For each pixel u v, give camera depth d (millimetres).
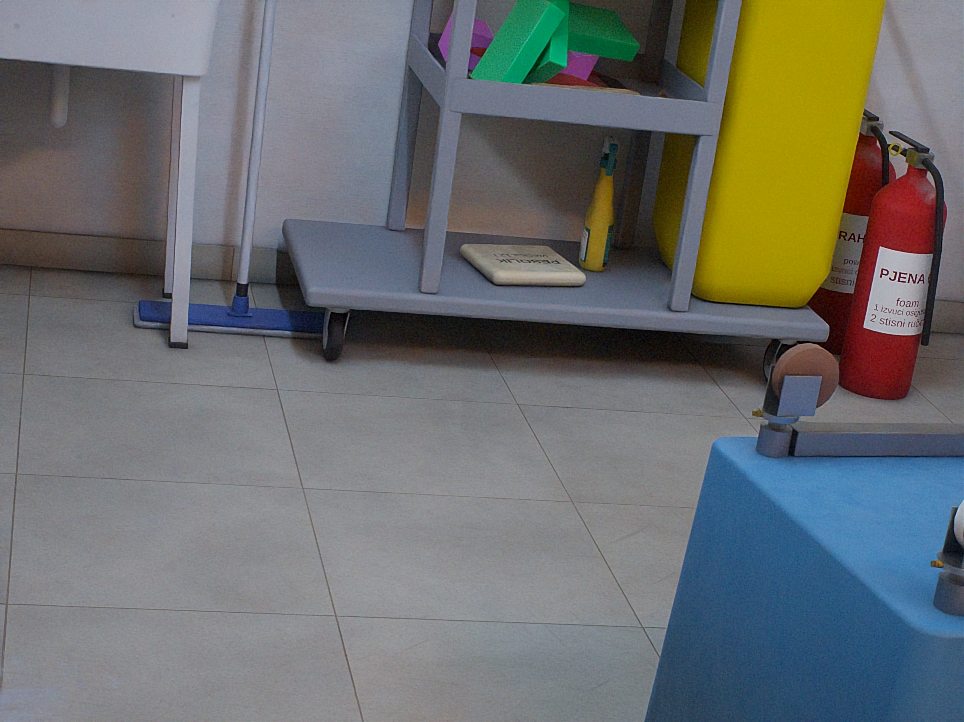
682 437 3698
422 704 2611
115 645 2651
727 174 3860
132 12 3540
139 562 2896
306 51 4104
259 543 3013
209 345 3827
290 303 4141
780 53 3793
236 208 4189
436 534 3132
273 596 2851
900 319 4009
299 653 2699
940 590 1879
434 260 3760
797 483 2145
